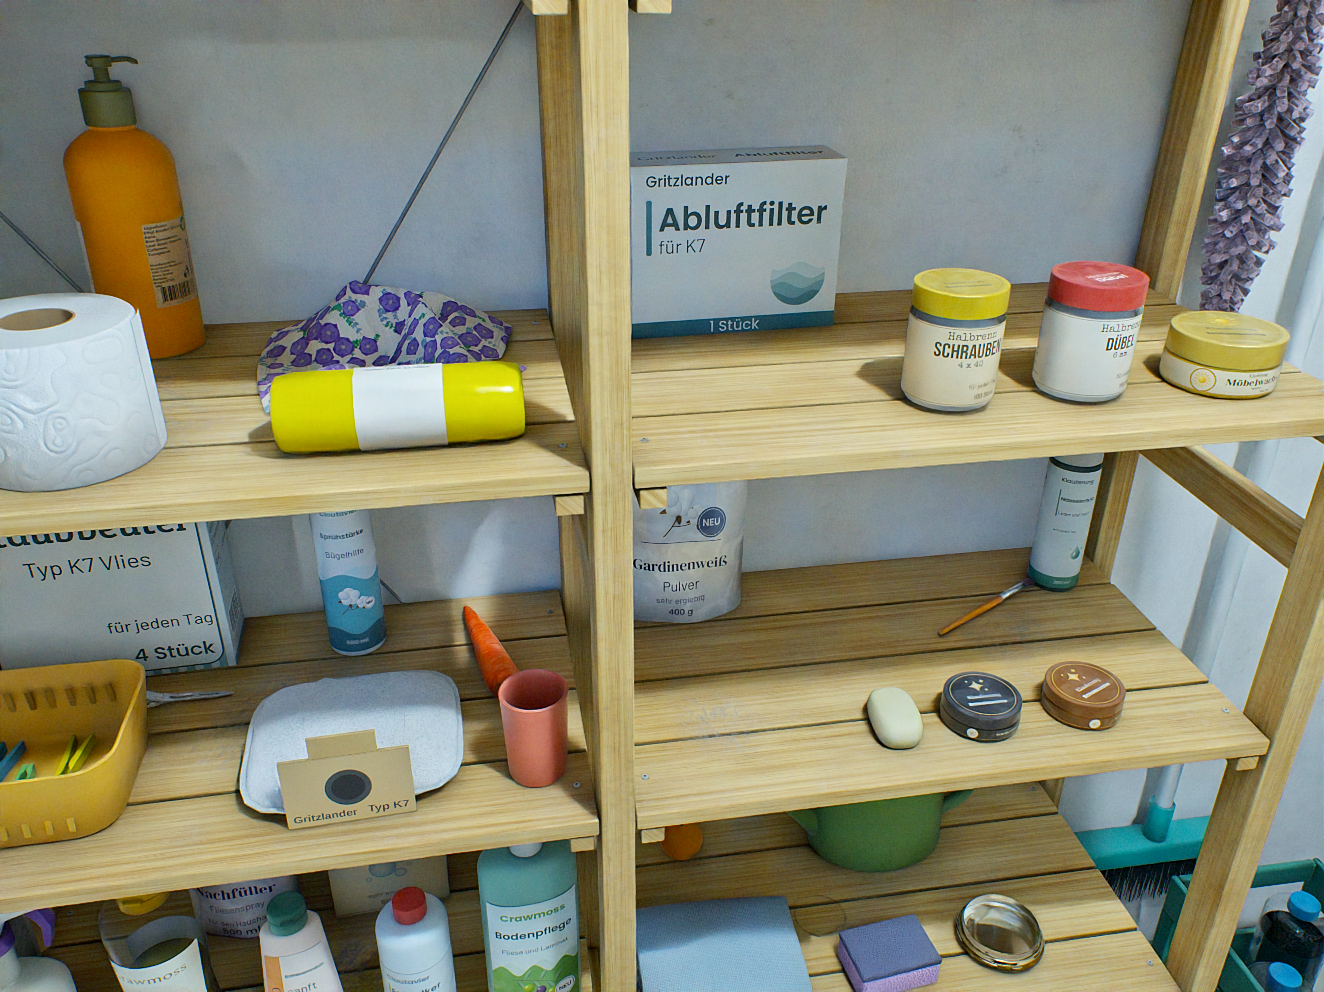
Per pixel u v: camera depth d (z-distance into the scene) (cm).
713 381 90.2
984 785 96.8
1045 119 108.1
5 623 102.0
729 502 111.4
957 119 106.6
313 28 93.5
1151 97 109.0
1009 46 104.2
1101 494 124.4
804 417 84.0
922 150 107.4
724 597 116.1
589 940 142.0
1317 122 113.3
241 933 121.2
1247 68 109.3
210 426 81.9
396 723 96.9
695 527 111.2
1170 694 106.0
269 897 120.3
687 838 129.4
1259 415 84.7
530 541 120.1
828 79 102.7
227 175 97.6
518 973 106.2
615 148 65.8
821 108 103.8
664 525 110.7
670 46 99.0
